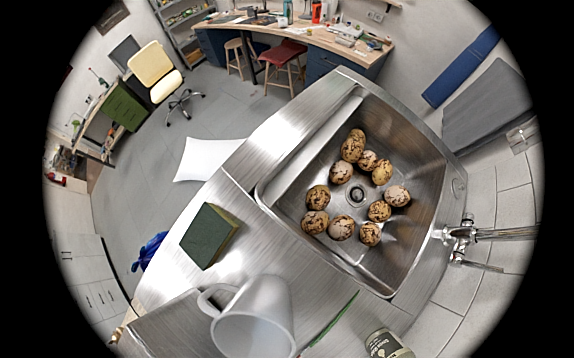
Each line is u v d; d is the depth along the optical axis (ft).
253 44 5.182
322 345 0.481
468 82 1.052
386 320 0.510
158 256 0.618
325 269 0.638
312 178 1.401
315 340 0.483
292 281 0.620
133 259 2.833
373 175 1.301
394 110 0.959
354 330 0.508
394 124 1.062
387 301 0.560
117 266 2.589
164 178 3.763
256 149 0.825
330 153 1.478
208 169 3.379
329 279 0.621
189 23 3.675
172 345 0.176
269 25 2.283
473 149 0.726
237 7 3.417
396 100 0.982
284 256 0.659
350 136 1.351
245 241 0.679
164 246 0.642
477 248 0.402
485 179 0.554
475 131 0.686
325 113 0.904
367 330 0.499
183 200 3.568
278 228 0.701
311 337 0.505
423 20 1.174
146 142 4.231
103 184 3.649
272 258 0.656
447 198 0.728
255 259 0.652
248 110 4.445
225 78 5.076
